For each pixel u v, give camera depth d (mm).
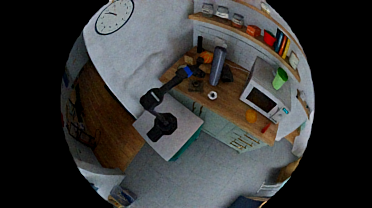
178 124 1008
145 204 1013
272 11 263
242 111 843
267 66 736
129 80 742
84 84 2283
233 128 989
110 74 556
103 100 1968
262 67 722
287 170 805
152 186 1251
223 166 1413
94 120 1737
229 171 1362
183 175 1370
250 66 1005
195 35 1125
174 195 1187
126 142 1585
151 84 1010
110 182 902
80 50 2079
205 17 697
